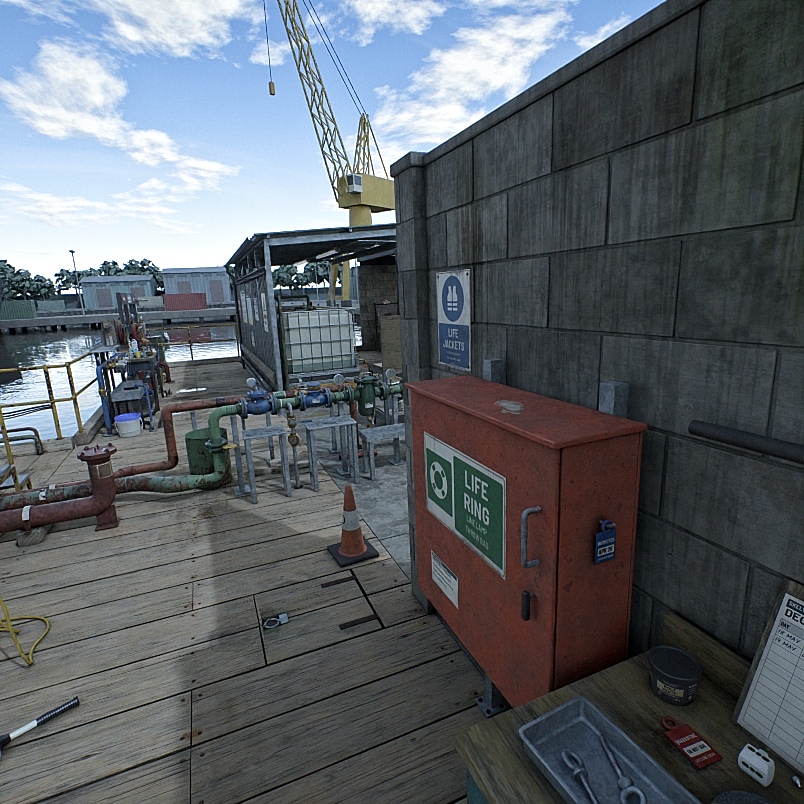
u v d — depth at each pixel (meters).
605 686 1.092
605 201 1.269
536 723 0.959
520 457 1.181
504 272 1.717
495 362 1.724
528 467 1.156
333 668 2.317
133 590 3.021
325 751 1.898
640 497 1.283
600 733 0.972
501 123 1.629
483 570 1.427
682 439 1.150
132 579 3.144
